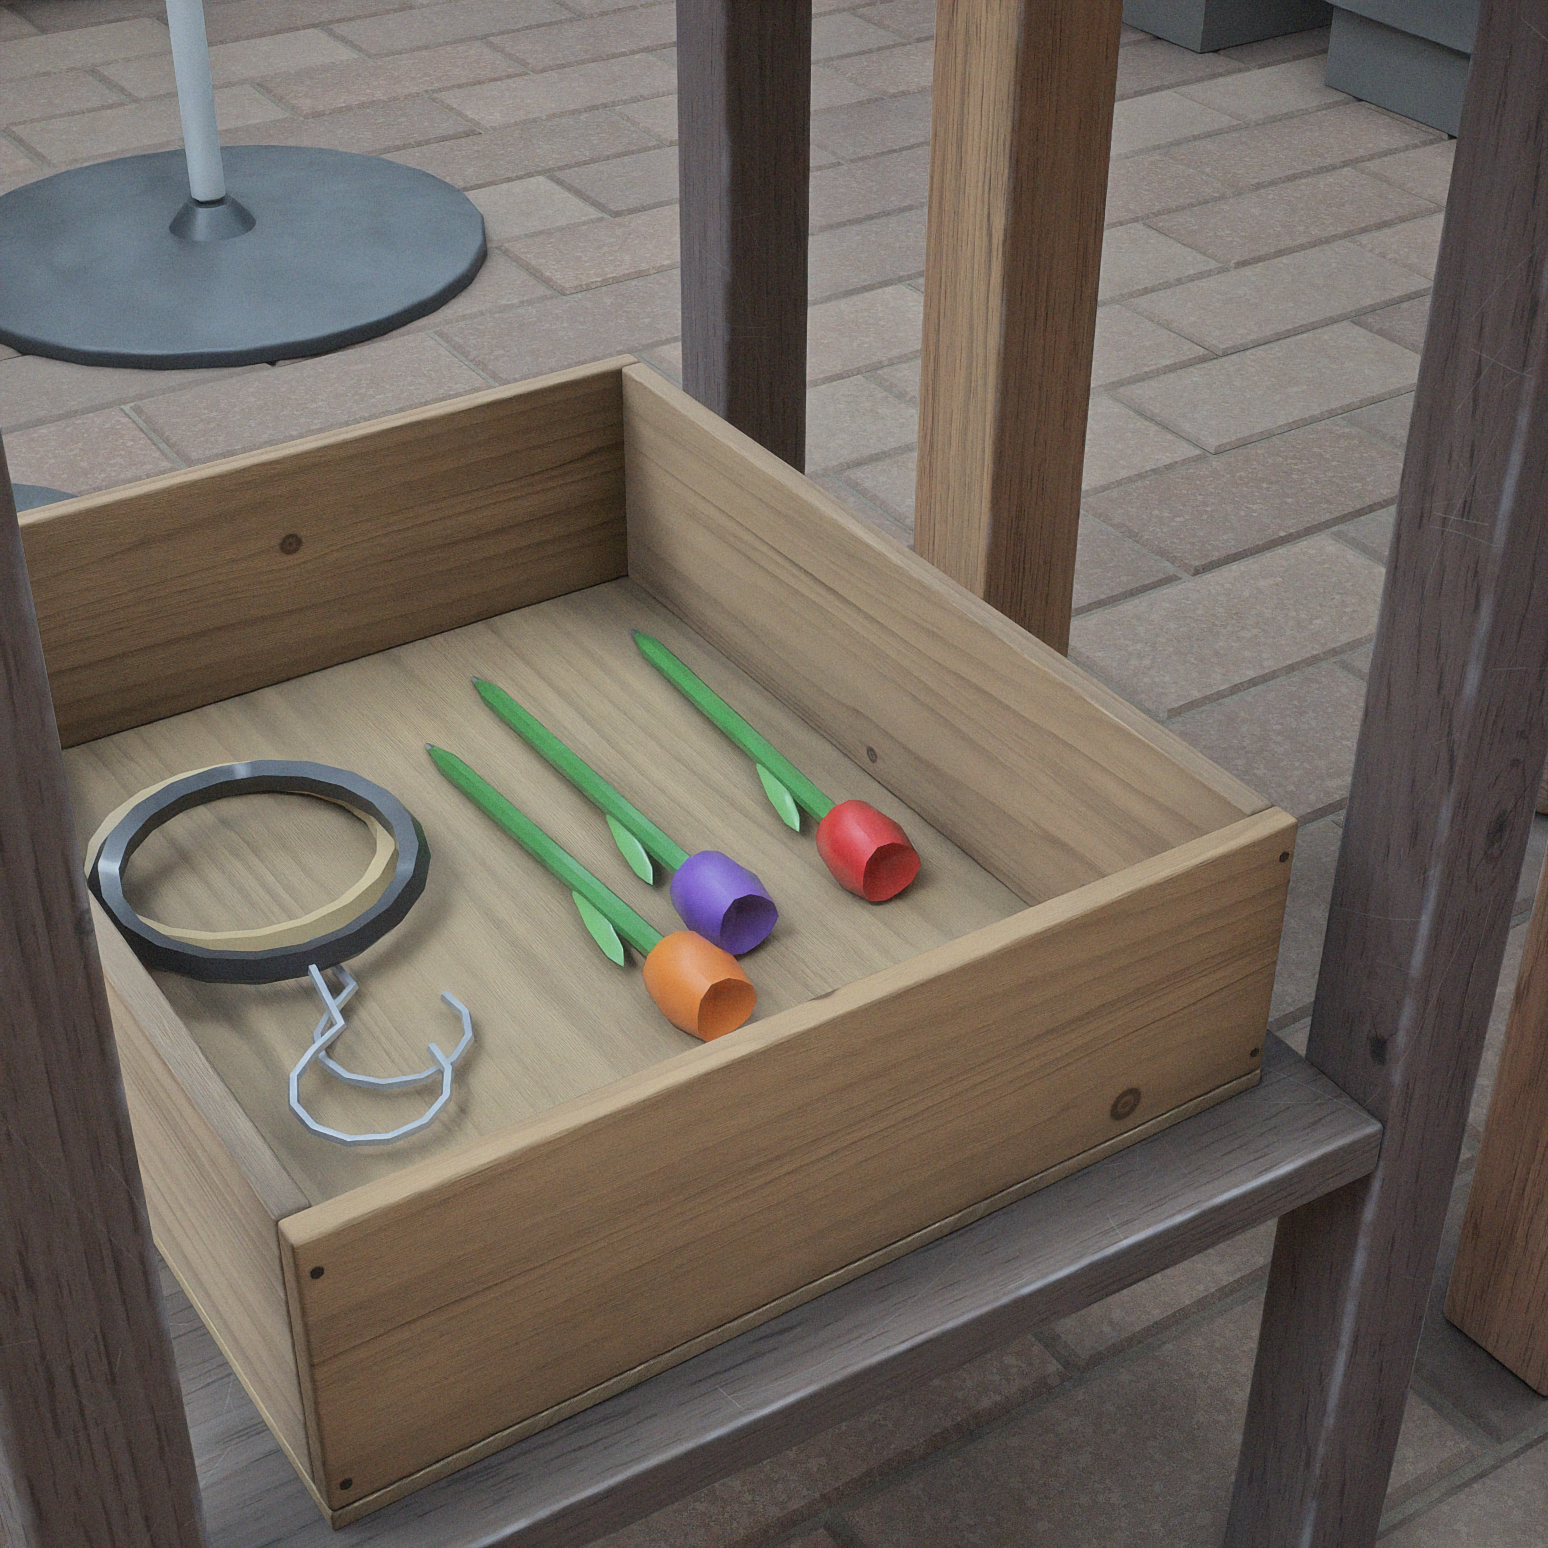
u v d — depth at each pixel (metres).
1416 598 0.600
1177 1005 0.643
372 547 0.837
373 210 1.758
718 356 0.878
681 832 0.772
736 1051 0.557
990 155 0.908
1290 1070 0.689
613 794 0.770
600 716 0.827
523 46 2.117
